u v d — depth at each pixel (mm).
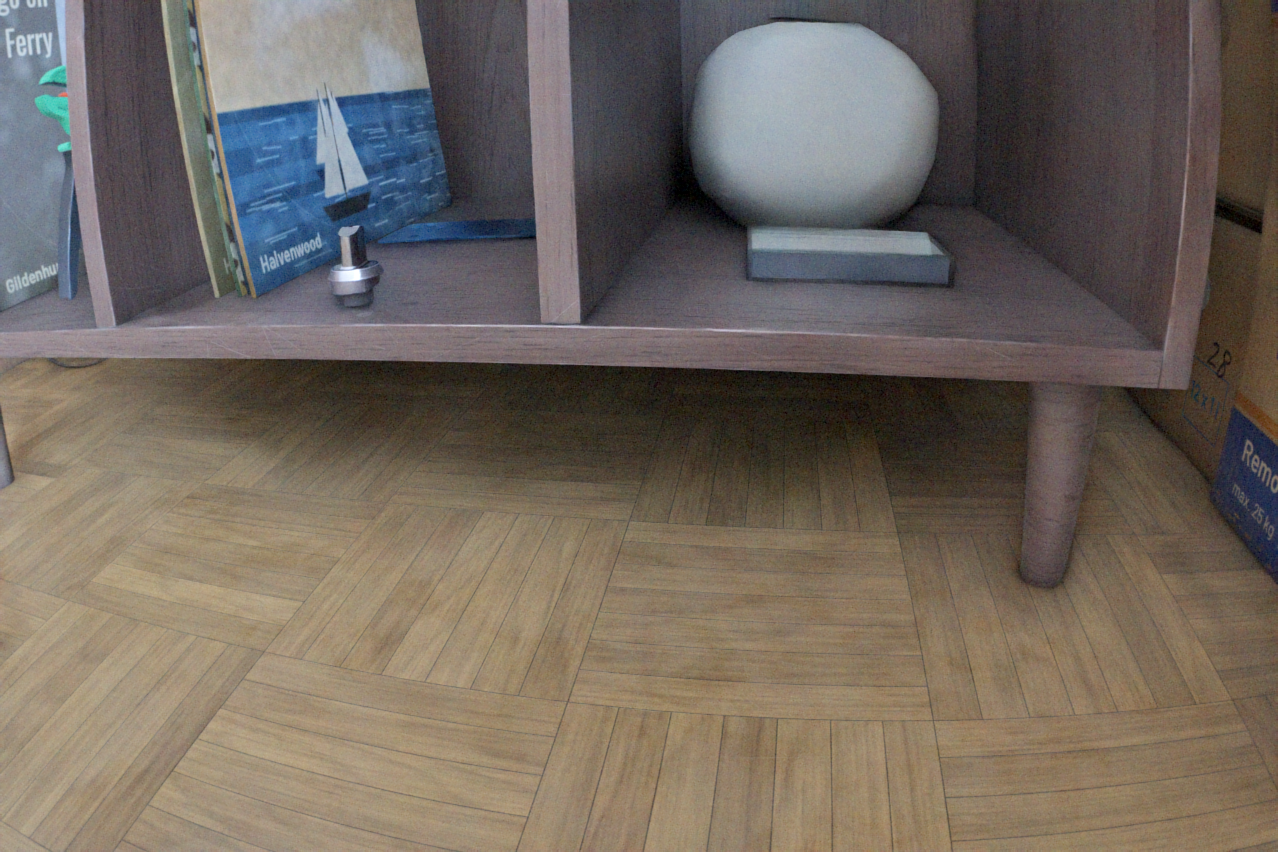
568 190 330
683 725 328
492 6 676
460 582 430
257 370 764
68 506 497
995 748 299
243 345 381
